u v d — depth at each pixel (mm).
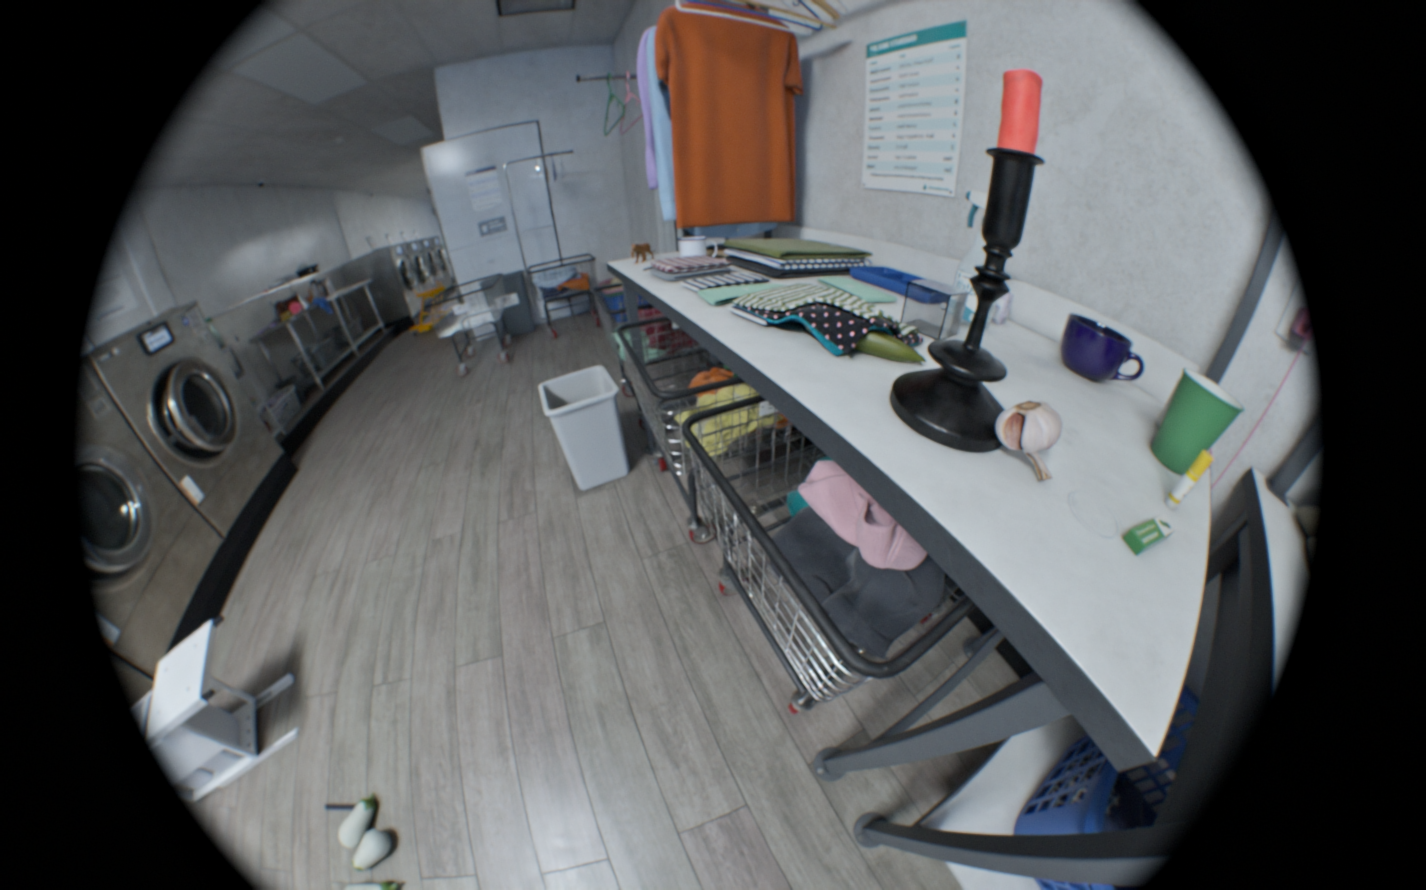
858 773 618
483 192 2501
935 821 366
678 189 847
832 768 597
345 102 1437
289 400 2238
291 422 2034
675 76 643
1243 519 174
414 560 1172
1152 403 318
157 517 544
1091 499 203
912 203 714
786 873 455
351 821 386
